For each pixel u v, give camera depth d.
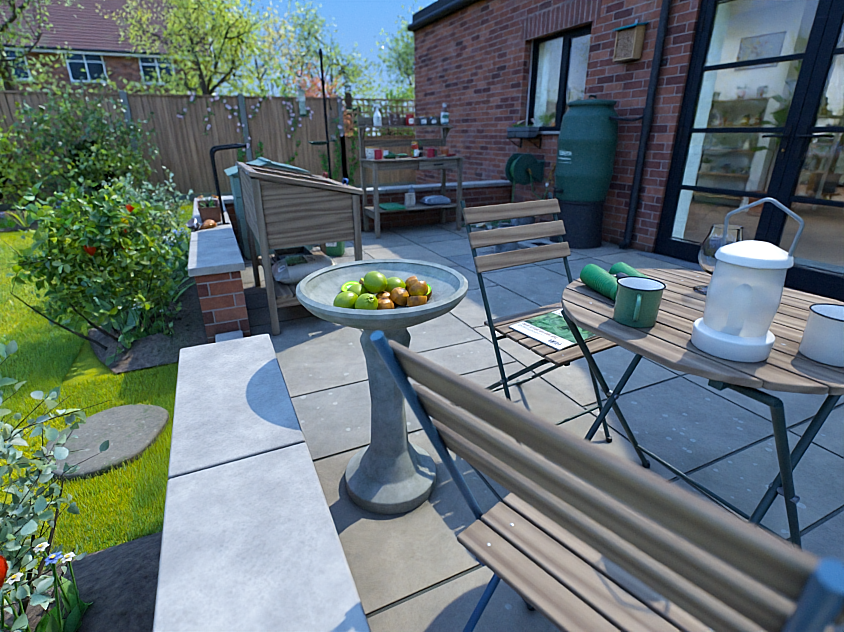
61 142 6.302
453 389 0.472
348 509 1.371
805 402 1.884
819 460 1.555
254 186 2.255
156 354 2.468
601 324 0.897
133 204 2.561
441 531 1.292
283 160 8.721
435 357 2.293
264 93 22.305
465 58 6.456
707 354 0.773
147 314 2.635
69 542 1.380
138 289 2.747
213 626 0.595
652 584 0.443
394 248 4.464
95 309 2.630
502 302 3.022
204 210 3.270
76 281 2.439
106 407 2.035
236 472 0.865
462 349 2.374
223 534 0.732
